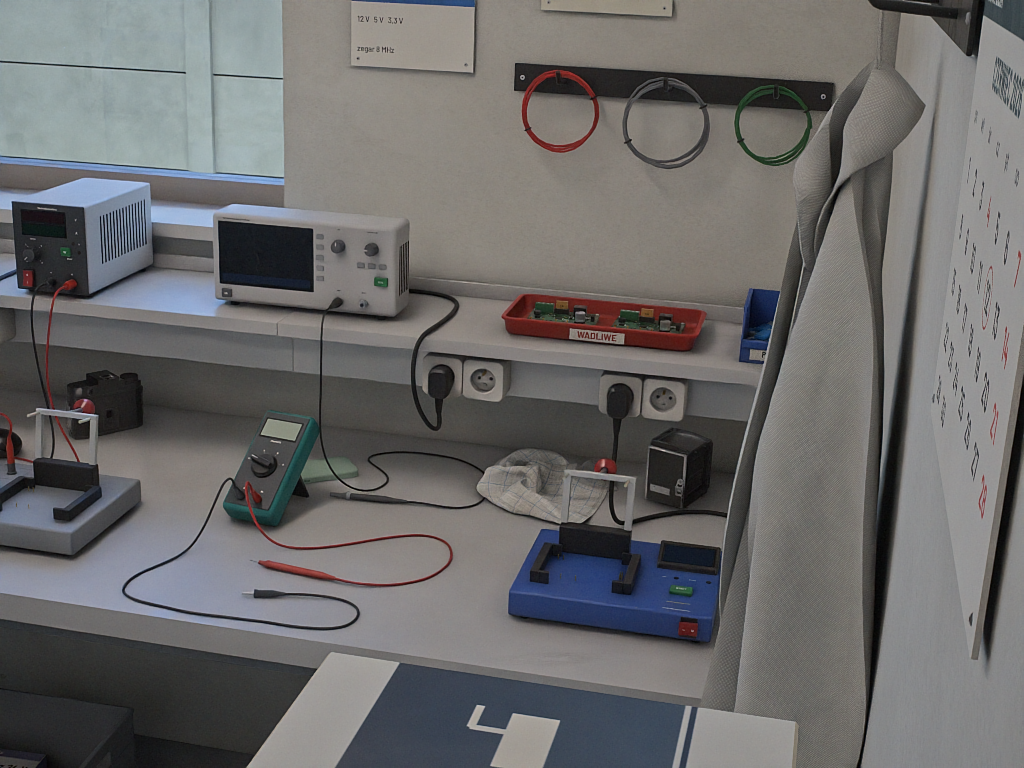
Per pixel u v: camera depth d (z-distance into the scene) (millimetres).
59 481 2115
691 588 1871
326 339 2198
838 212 1199
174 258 2502
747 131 2240
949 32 1026
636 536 2142
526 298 2314
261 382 2569
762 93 2182
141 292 2350
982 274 674
